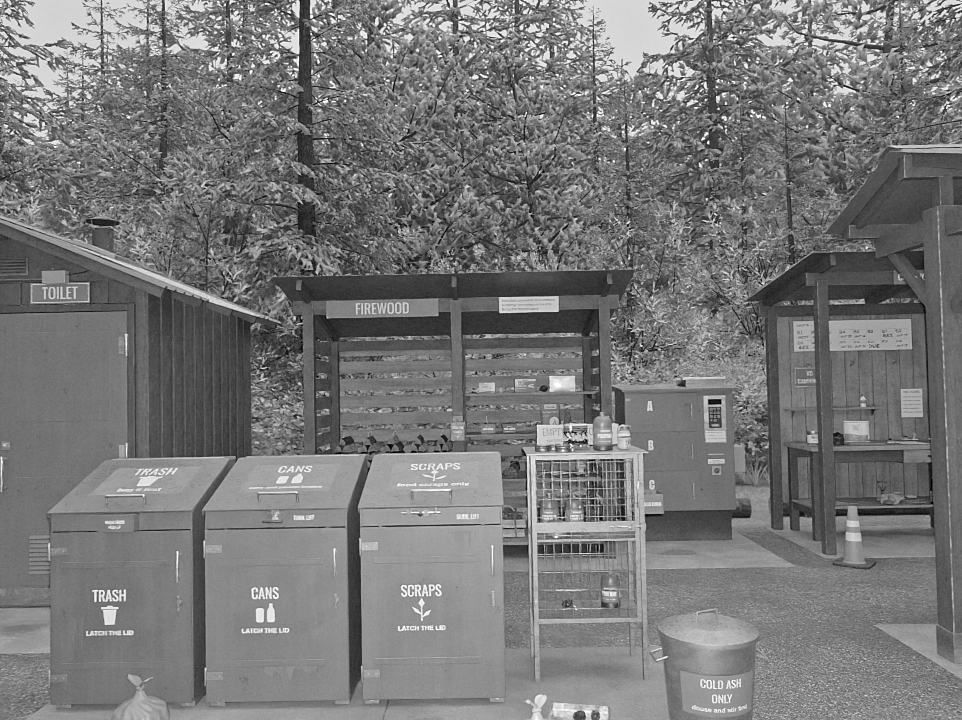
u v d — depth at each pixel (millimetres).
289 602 3466
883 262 6407
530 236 17558
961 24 13872
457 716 3340
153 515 3498
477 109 18558
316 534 3475
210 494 3735
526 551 6634
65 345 5222
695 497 6907
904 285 6924
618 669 3852
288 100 12876
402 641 3455
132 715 3127
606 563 6132
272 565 3472
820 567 5885
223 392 6677
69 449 5202
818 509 6820
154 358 5327
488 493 3569
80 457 5200
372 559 3468
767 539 6962
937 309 3929
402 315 6361
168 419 5543
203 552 3467
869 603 4917
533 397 7466
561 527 3727
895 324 7464
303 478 3763
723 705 2899
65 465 5199
